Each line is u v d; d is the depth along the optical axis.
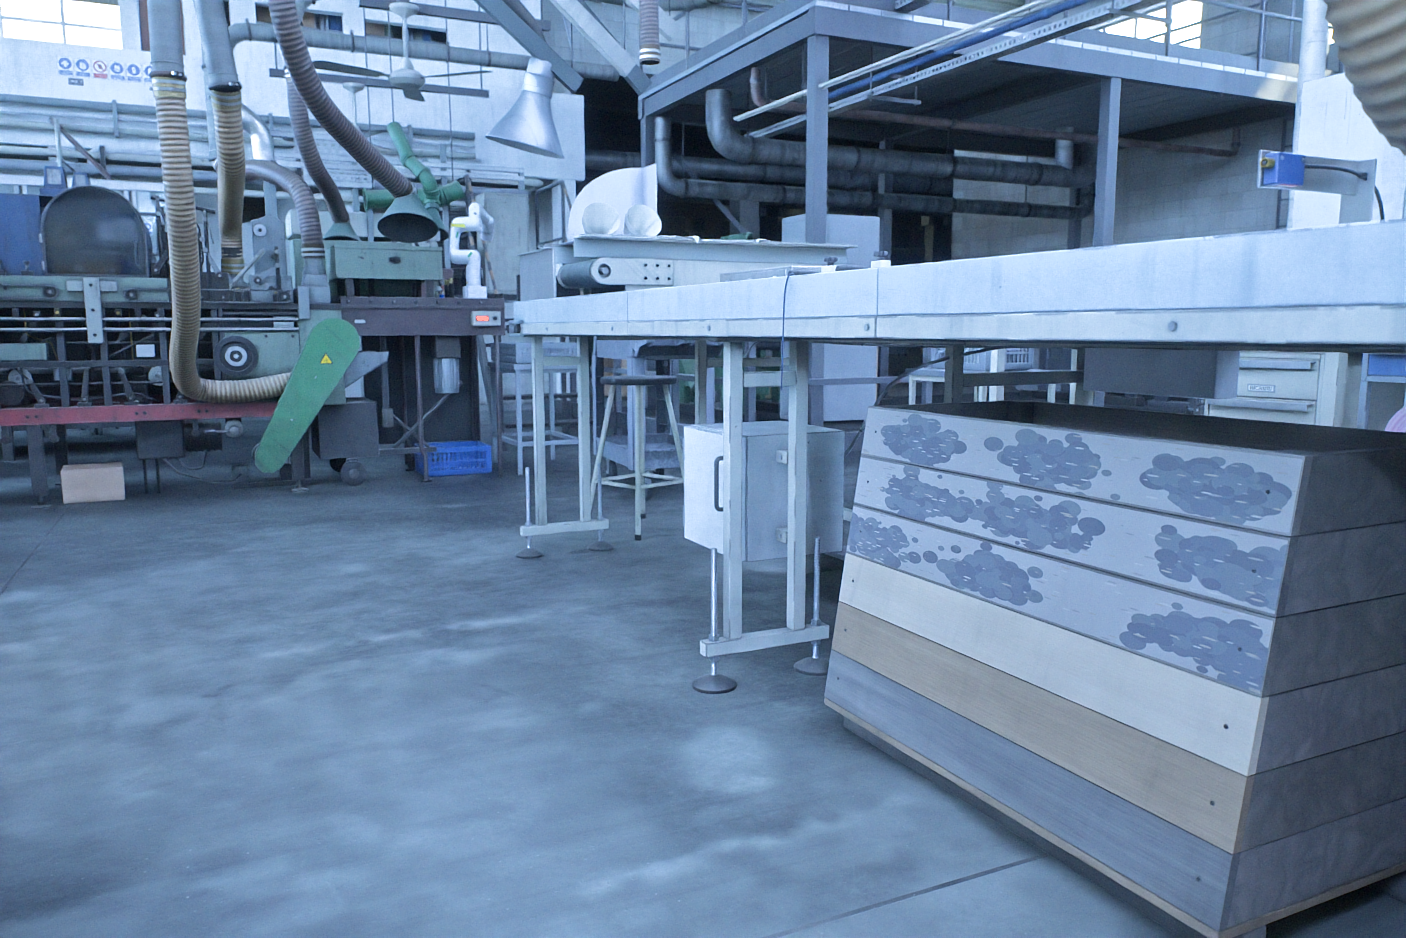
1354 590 1.357
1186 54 9.256
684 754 2.058
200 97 9.164
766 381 2.392
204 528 4.414
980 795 1.727
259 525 4.479
